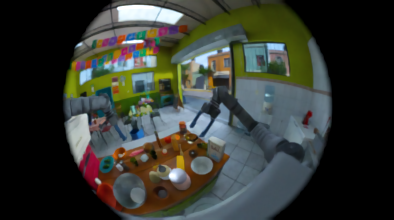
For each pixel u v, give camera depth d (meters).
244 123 0.415
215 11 1.340
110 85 2.345
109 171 0.140
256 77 1.573
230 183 0.736
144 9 0.714
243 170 0.908
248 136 1.797
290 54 0.602
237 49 1.706
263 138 0.235
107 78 2.095
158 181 0.245
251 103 1.845
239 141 1.686
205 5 1.071
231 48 1.801
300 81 0.594
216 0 0.711
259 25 0.862
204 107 0.423
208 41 1.917
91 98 0.108
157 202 0.125
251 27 1.073
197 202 0.470
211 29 2.020
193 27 2.464
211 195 0.589
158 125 2.628
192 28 2.543
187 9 1.245
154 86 4.414
